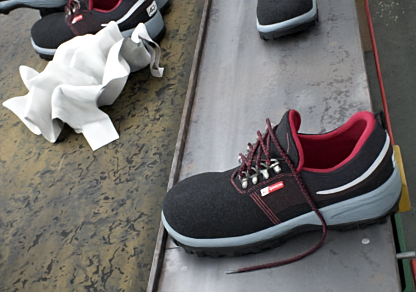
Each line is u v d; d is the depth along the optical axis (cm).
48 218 108.6
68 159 120.0
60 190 113.5
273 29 126.3
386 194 84.9
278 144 83.8
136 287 91.4
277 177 84.1
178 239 91.0
